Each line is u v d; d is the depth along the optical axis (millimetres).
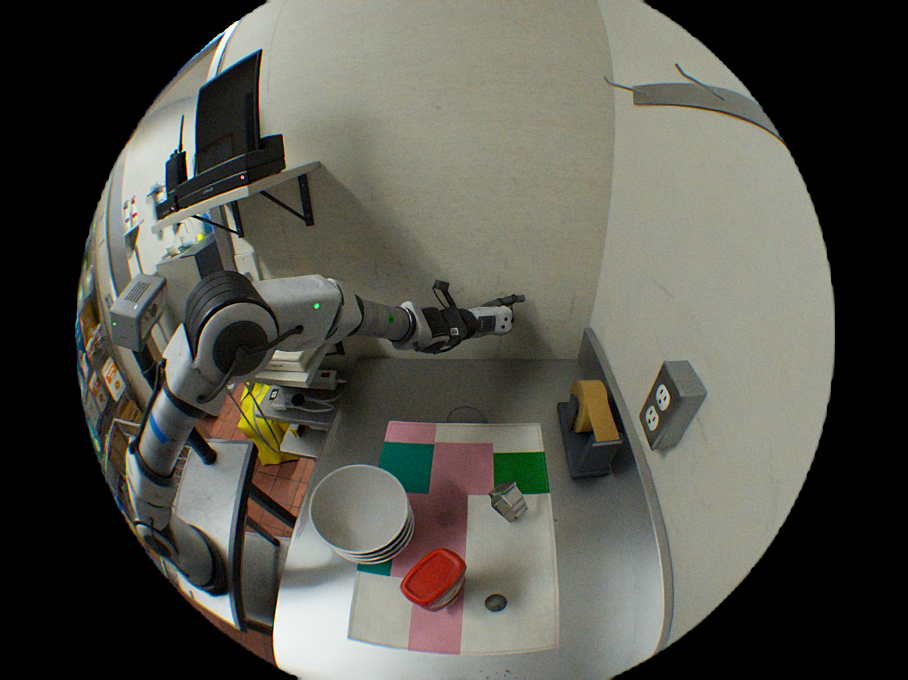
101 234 579
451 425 667
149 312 336
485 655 269
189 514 408
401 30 410
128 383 1222
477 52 444
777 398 171
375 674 217
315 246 706
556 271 716
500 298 708
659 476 398
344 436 644
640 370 510
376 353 883
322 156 581
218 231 661
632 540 395
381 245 702
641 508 397
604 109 489
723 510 218
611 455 497
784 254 155
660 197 403
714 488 253
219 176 360
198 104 302
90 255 620
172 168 368
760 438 189
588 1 297
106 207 500
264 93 471
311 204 645
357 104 515
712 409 294
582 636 272
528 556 422
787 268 154
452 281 747
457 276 739
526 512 493
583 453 511
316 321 354
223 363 258
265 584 780
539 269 716
